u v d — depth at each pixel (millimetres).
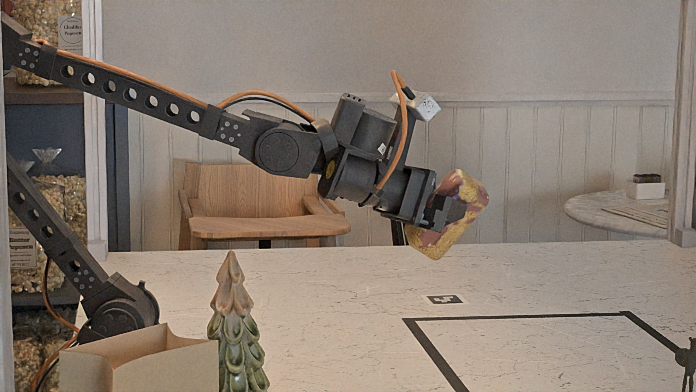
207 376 1120
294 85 3770
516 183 3947
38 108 3639
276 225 3177
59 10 3347
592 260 2628
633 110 3970
